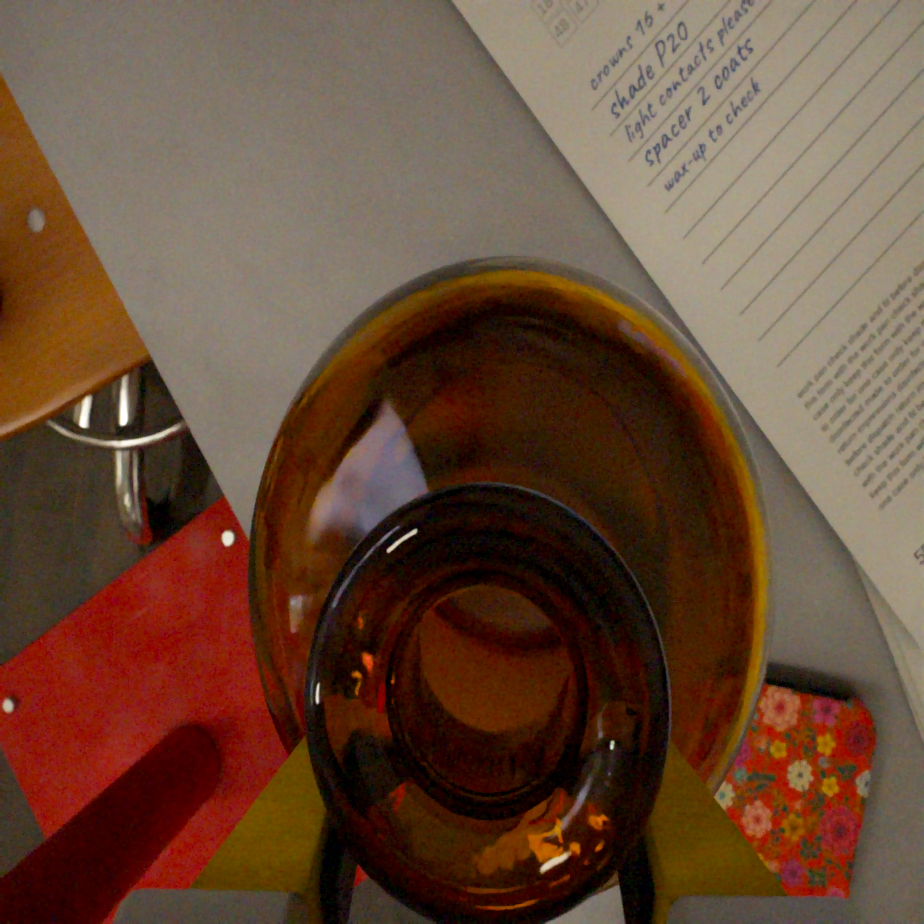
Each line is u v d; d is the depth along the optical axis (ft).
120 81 0.988
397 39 0.957
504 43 0.936
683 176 0.925
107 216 0.998
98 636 3.832
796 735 0.919
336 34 0.963
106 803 3.044
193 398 1.001
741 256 0.923
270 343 0.989
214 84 0.978
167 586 3.790
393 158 0.964
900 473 0.916
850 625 0.946
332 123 0.968
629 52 0.924
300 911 0.233
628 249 0.946
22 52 0.997
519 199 0.954
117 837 2.929
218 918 0.227
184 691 3.809
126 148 0.992
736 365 0.928
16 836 3.965
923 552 0.915
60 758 3.880
